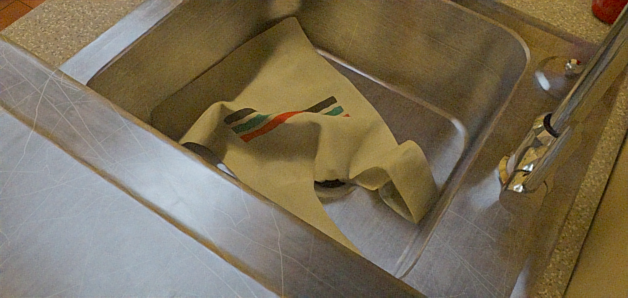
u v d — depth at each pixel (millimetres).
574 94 426
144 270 162
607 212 494
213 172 182
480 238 493
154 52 640
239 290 160
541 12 677
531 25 658
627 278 363
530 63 622
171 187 178
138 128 190
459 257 482
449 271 474
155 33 627
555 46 640
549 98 594
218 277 162
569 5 687
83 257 163
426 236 520
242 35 790
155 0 642
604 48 387
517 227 502
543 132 465
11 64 203
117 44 601
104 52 593
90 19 624
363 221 689
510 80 667
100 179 178
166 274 161
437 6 687
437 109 796
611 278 392
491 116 699
